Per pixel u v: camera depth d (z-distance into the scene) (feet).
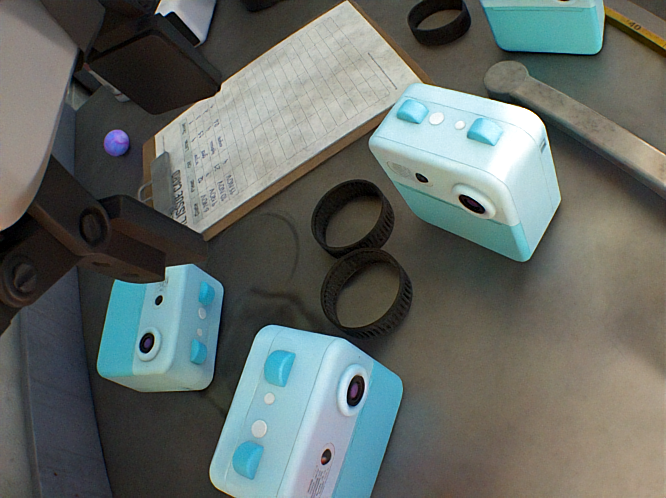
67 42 0.271
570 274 0.966
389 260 1.154
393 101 1.418
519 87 1.136
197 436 1.205
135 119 2.213
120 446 1.312
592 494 0.745
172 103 0.549
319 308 1.220
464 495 0.858
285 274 1.320
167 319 1.194
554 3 1.080
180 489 1.150
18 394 1.234
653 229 0.912
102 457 1.314
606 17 1.193
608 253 0.943
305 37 1.811
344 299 1.199
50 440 1.170
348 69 1.588
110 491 1.241
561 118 1.041
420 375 1.022
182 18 2.094
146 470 1.227
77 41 0.277
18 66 0.233
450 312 1.058
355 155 1.406
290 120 1.595
